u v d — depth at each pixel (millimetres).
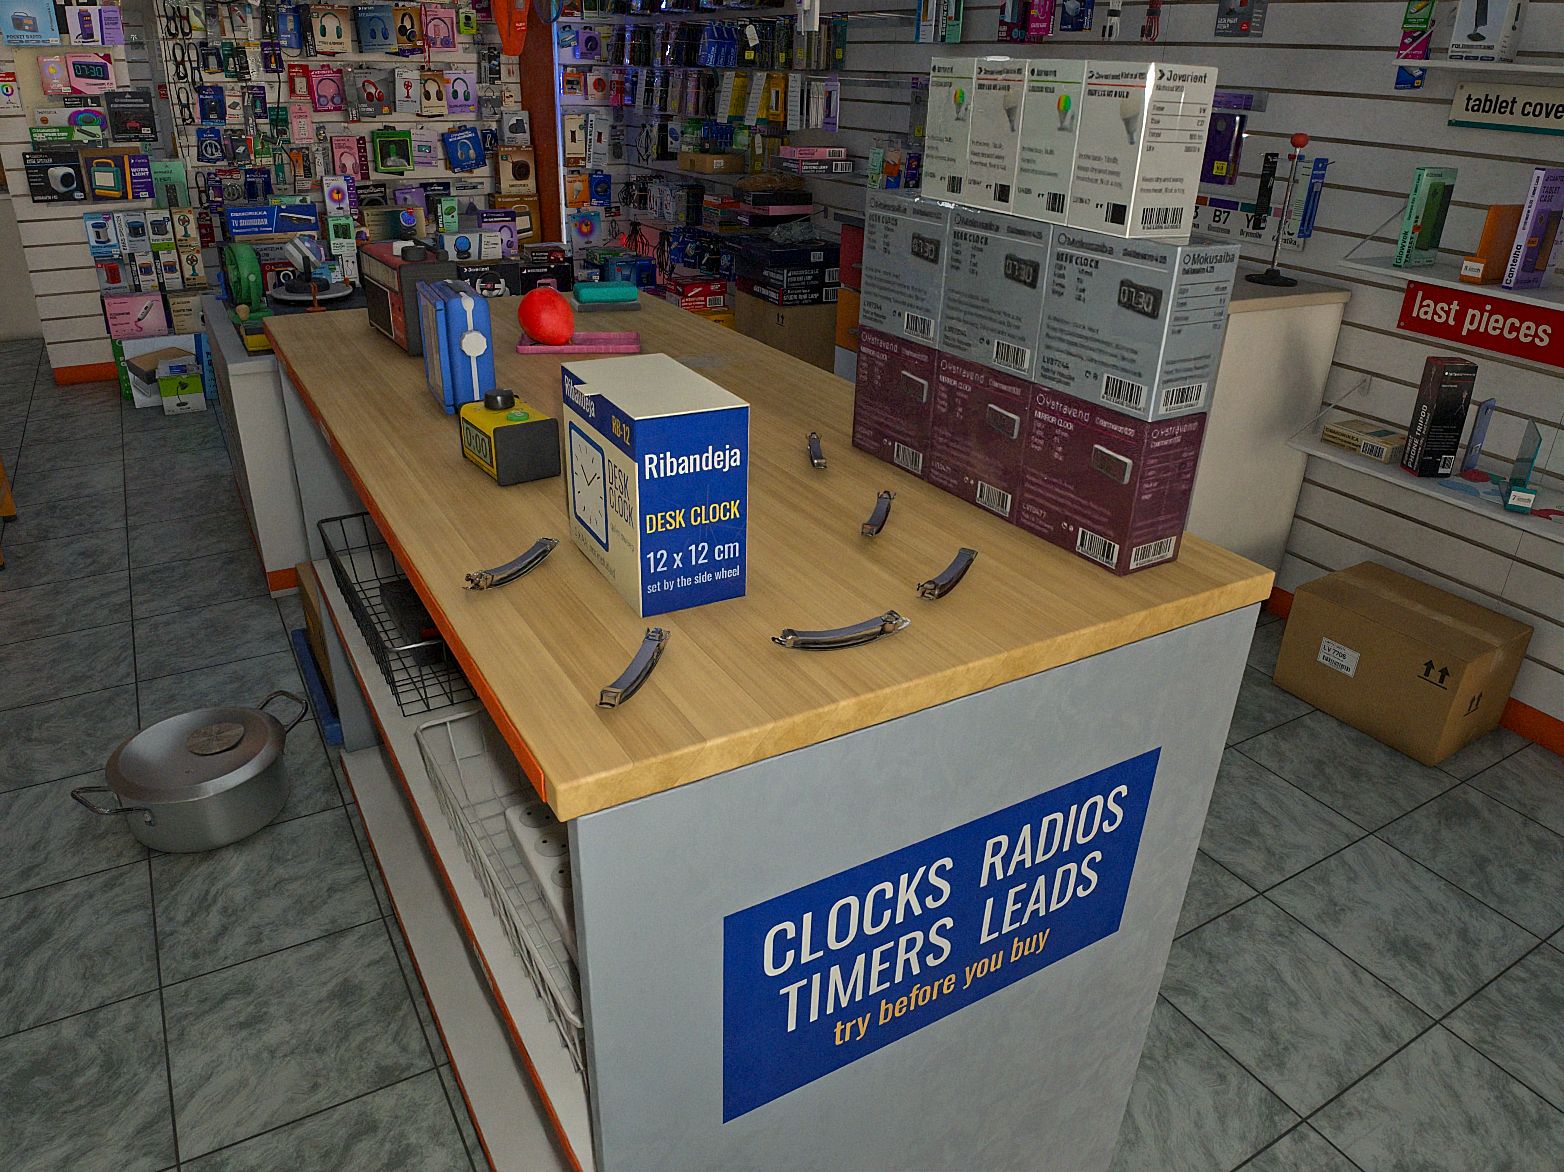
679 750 596
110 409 4127
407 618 1463
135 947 1629
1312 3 2380
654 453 688
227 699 2281
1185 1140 1392
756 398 1233
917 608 763
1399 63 2059
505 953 974
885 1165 900
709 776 616
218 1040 1480
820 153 3968
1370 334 2435
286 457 2597
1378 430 2342
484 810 1161
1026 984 898
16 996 1526
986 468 924
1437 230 2181
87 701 2250
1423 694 2175
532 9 5509
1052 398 841
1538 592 2222
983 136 842
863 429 1065
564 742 598
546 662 677
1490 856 1937
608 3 5078
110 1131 1338
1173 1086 1470
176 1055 1452
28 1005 1513
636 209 5826
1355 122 2357
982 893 806
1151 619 779
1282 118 2509
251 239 4219
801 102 3944
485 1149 1203
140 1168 1294
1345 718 2341
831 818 683
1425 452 2157
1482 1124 1414
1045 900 857
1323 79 2399
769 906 685
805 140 4281
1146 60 2808
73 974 1572
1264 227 2503
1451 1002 1615
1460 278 2032
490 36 5712
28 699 2247
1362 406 2490
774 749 632
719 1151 767
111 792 1974
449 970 1442
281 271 4175
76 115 4020
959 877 782
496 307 1649
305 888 1769
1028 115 793
